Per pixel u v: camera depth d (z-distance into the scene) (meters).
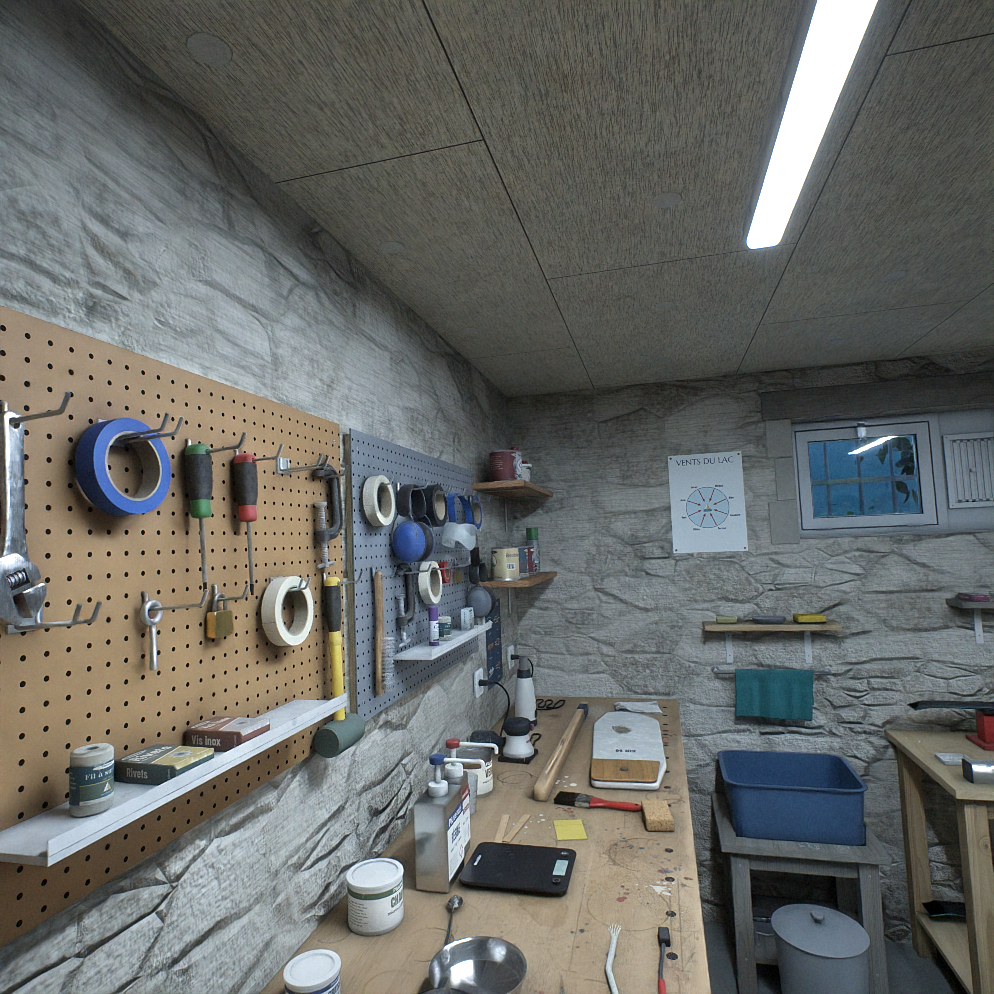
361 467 1.386
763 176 1.154
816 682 2.545
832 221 1.394
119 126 0.821
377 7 0.795
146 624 0.769
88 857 0.691
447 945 1.016
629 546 2.766
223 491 0.941
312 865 1.155
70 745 0.678
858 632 2.517
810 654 2.550
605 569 2.786
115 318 0.797
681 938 1.076
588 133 1.058
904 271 1.678
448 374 2.101
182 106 0.938
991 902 1.860
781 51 0.895
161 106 0.896
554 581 2.841
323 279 1.320
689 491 2.712
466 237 1.400
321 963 0.968
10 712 0.618
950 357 2.493
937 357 2.505
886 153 1.149
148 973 0.788
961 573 2.439
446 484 1.941
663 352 2.334
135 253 0.835
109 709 0.728
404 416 1.707
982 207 1.359
